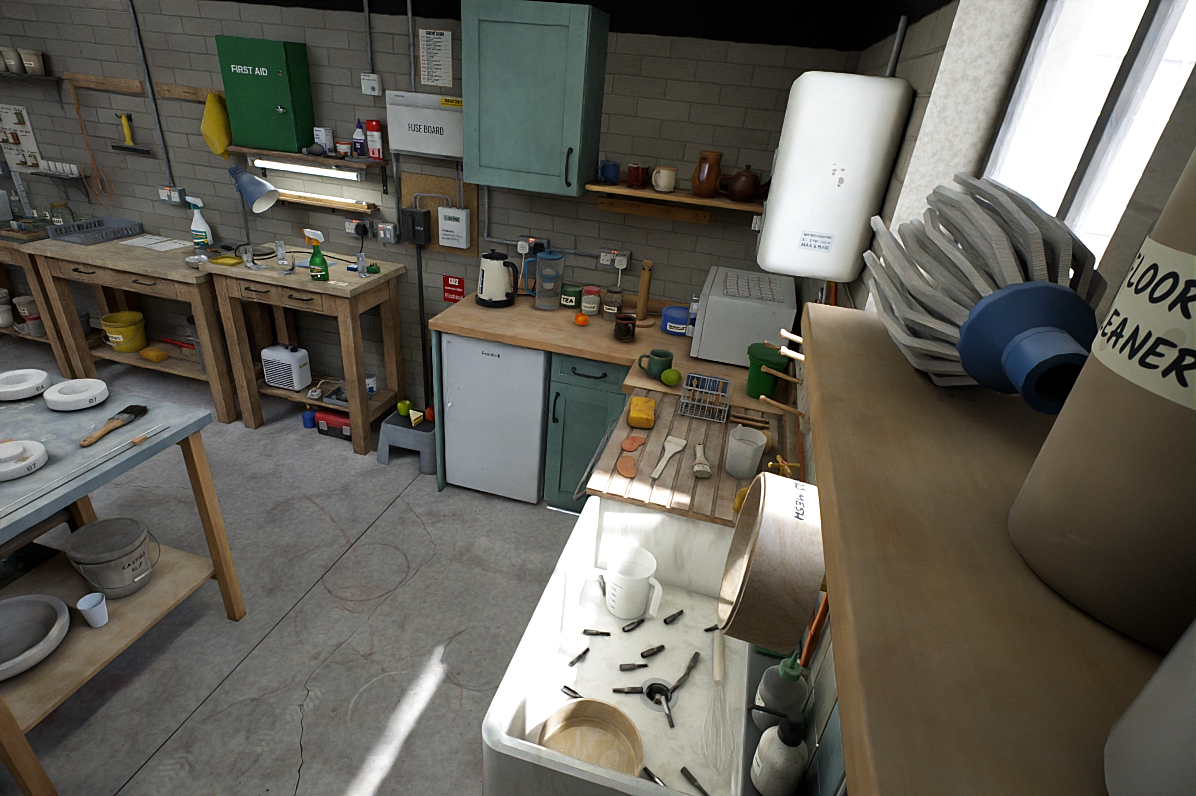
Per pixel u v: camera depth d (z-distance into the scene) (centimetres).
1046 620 20.6
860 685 17.7
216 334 318.9
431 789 177.6
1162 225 18.9
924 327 33.9
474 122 246.6
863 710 17.0
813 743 97.8
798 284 271.0
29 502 145.7
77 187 347.3
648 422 189.0
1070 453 21.1
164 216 345.9
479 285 277.5
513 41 230.3
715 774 120.1
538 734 120.1
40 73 316.9
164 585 205.1
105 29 305.2
